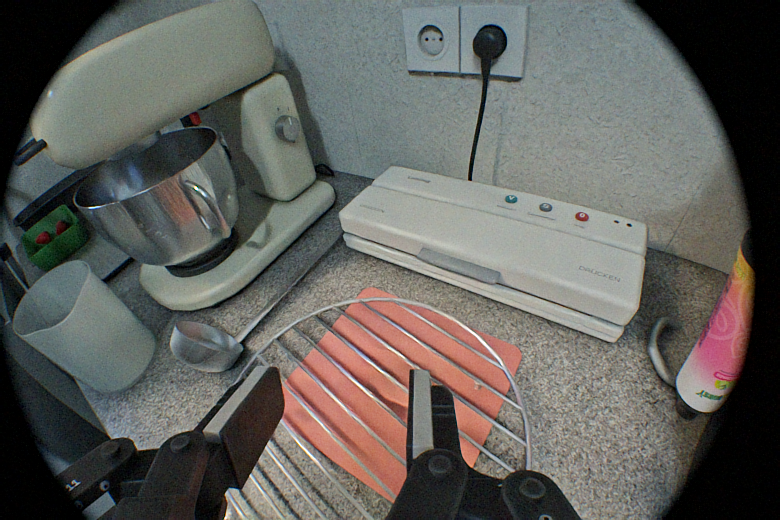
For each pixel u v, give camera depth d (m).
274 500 0.290
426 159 0.560
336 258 0.511
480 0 0.352
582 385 0.322
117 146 0.326
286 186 0.548
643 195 0.395
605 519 0.237
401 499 0.062
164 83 0.334
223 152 0.425
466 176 0.538
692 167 0.336
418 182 0.492
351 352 0.388
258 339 0.425
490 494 0.066
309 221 0.556
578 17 0.308
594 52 0.324
